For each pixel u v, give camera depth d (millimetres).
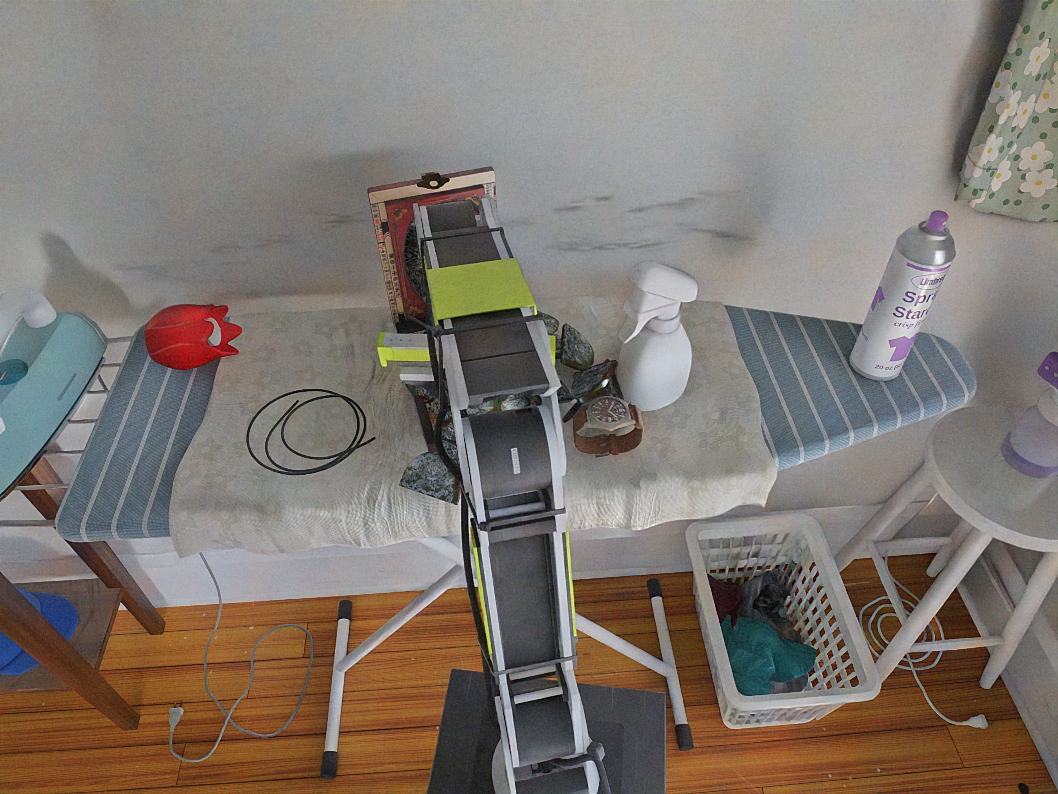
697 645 1666
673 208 1077
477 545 524
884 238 1142
